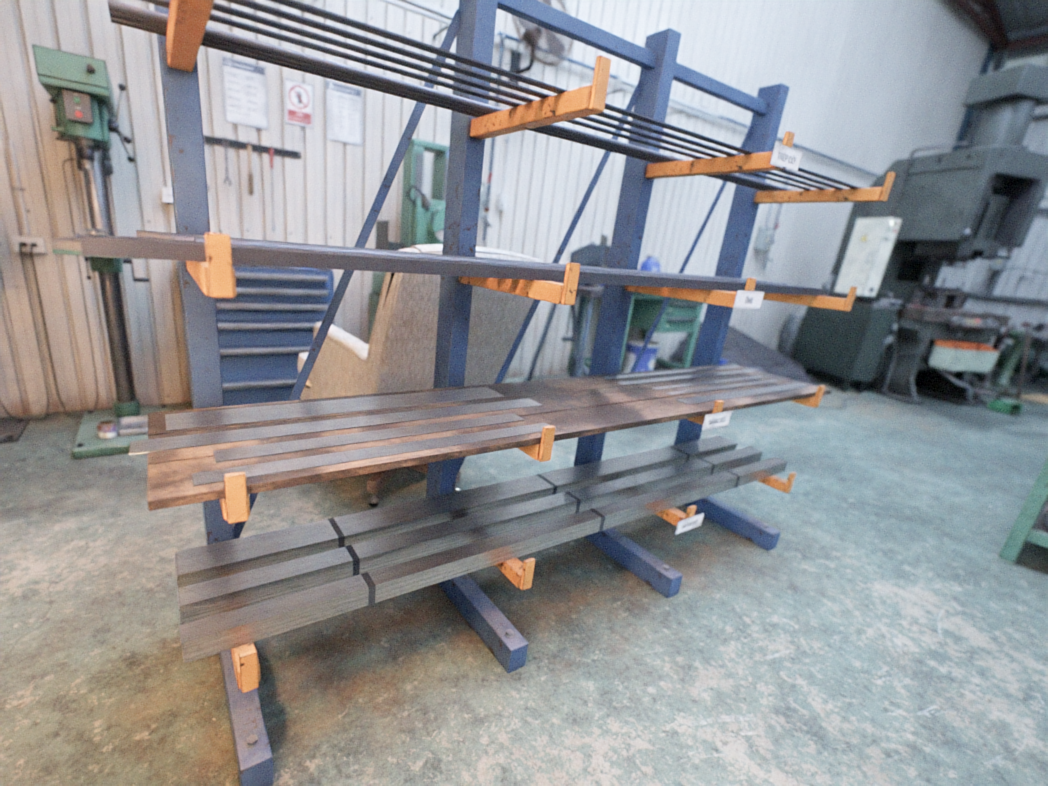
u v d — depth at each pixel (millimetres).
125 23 830
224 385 2518
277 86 2792
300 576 1104
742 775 1114
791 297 1864
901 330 4880
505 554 1291
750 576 1844
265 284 2500
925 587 1878
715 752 1161
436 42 3162
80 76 1922
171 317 2868
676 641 1492
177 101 925
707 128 4693
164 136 2594
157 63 2489
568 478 1709
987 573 2012
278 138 2869
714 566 1885
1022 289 7383
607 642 1463
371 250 1053
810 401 1843
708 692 1323
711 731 1213
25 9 2201
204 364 1091
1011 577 2000
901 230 4964
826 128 5718
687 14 4140
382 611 1501
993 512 2581
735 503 2411
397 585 1126
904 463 3173
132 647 1295
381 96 3106
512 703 1237
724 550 1999
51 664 1225
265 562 1169
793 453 3164
